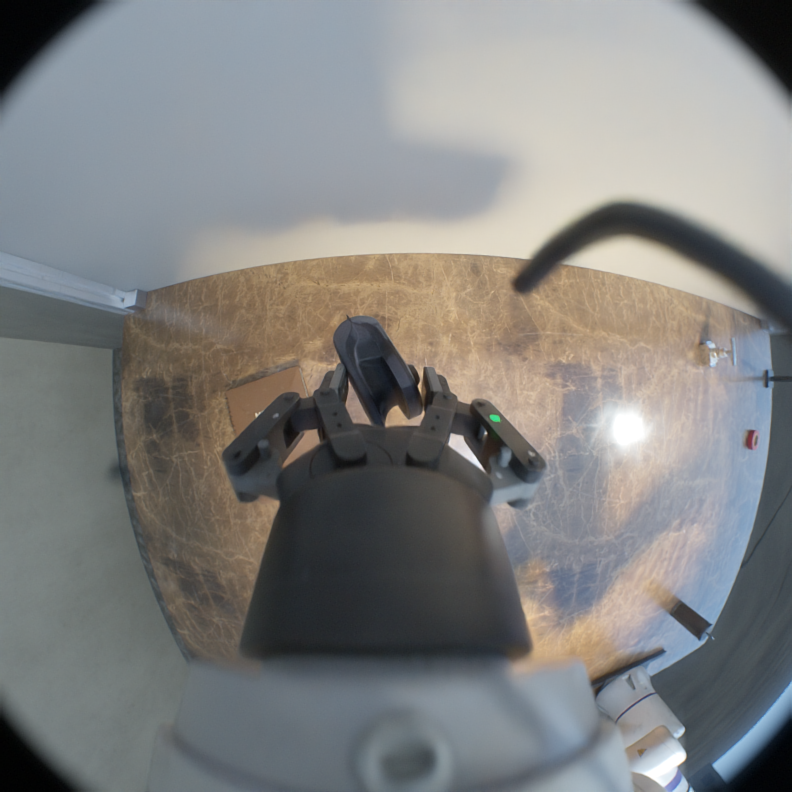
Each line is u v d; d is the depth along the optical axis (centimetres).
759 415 47.0
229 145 17.6
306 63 10.9
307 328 47.1
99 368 108.9
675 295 45.8
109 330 84.0
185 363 47.5
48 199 12.2
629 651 51.1
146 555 124.7
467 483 10.5
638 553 49.1
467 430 15.8
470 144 20.4
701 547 49.2
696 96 6.3
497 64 10.9
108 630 80.4
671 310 46.1
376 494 6.5
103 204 18.1
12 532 45.5
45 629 43.6
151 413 48.1
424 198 30.3
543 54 9.0
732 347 36.9
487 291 46.5
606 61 7.7
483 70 11.7
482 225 36.1
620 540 48.9
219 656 51.6
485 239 40.3
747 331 45.7
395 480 6.9
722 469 47.9
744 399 46.8
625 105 10.9
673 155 13.7
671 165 15.1
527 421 47.6
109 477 112.7
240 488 11.0
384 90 14.3
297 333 47.1
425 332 47.0
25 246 15.8
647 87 8.2
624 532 48.8
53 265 23.6
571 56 8.4
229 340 47.2
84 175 12.7
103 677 61.0
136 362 47.6
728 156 9.6
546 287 46.3
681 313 46.0
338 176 25.4
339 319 47.0
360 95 14.7
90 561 86.2
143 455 48.6
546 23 6.4
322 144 20.1
